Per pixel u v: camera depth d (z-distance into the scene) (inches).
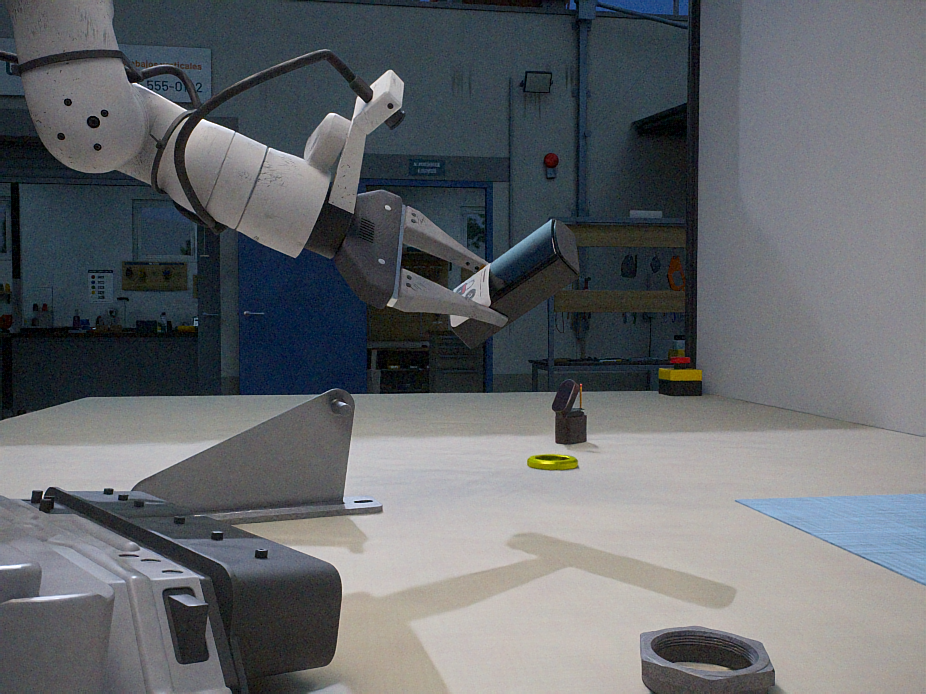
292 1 258.34
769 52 58.64
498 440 41.48
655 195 277.07
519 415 52.72
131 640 10.89
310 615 12.70
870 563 20.32
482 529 23.59
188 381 322.94
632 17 273.64
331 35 260.34
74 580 10.45
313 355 257.07
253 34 256.97
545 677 13.76
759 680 12.68
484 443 40.44
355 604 17.32
